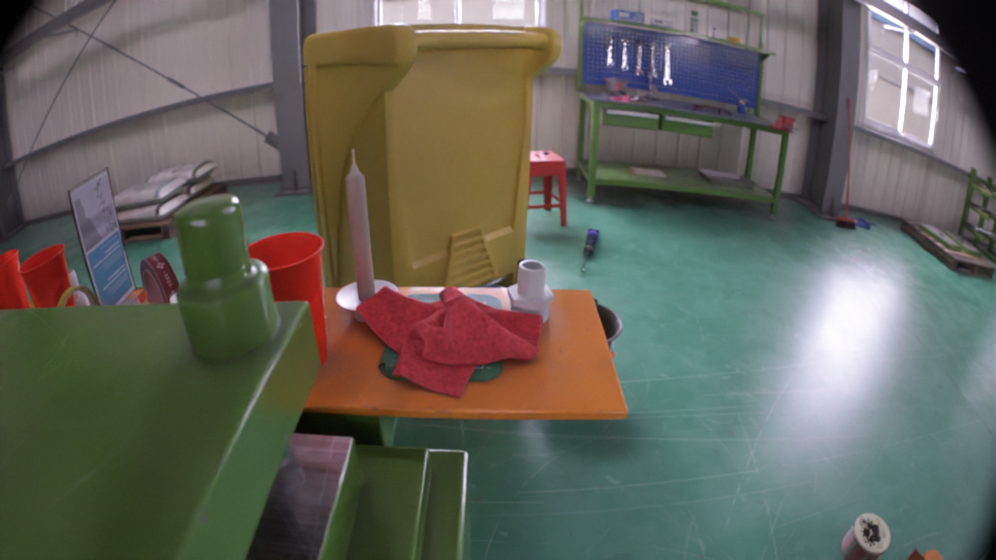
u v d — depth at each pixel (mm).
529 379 530
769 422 1729
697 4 3487
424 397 506
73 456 218
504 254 2312
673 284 2672
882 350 2114
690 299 2533
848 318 2394
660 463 1599
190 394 271
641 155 4366
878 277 2915
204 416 256
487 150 1990
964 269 3276
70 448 222
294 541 357
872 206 4347
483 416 493
